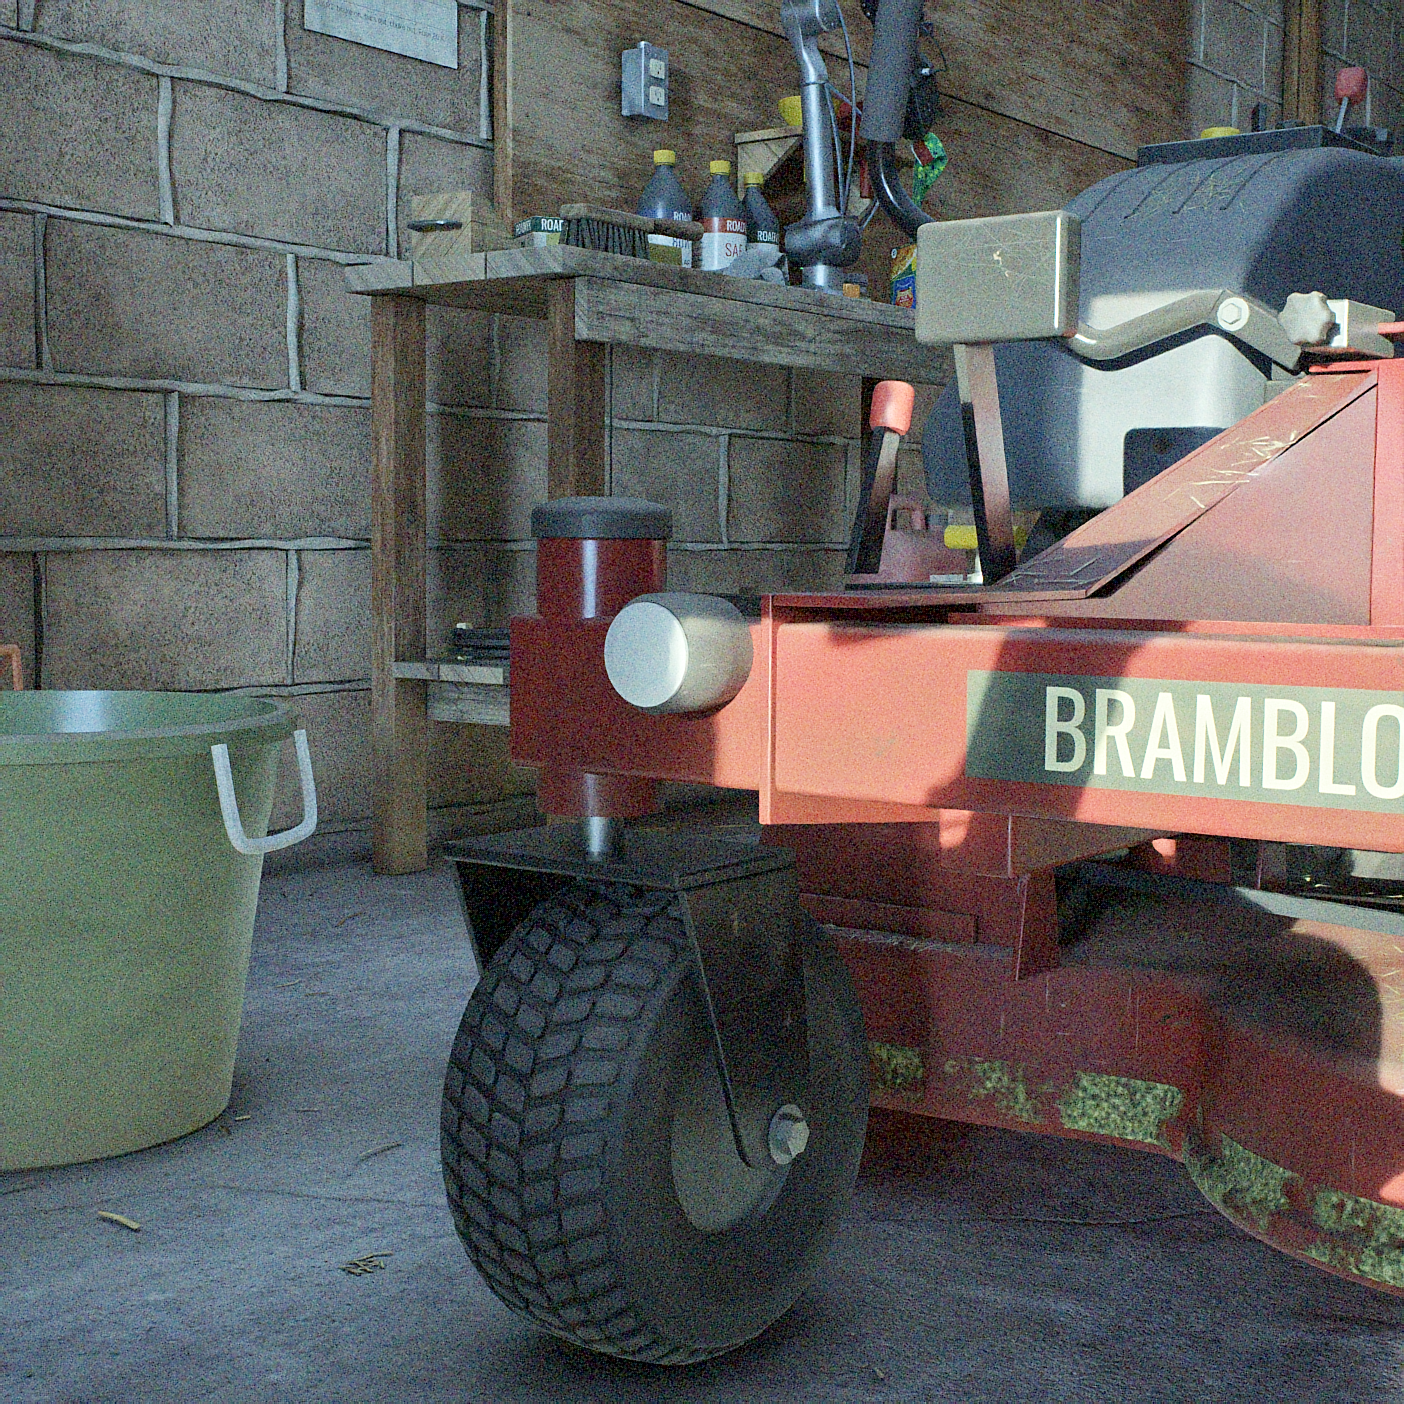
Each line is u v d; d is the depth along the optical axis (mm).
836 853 1508
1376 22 6171
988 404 1206
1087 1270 1329
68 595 2561
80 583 2575
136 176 2612
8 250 2468
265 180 2780
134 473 2633
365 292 2795
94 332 2573
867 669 984
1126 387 1745
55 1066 1508
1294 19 5573
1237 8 5340
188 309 2688
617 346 3396
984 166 4222
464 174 3086
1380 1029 1182
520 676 1119
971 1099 1407
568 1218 1066
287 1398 1122
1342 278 1892
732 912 1094
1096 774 914
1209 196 1833
